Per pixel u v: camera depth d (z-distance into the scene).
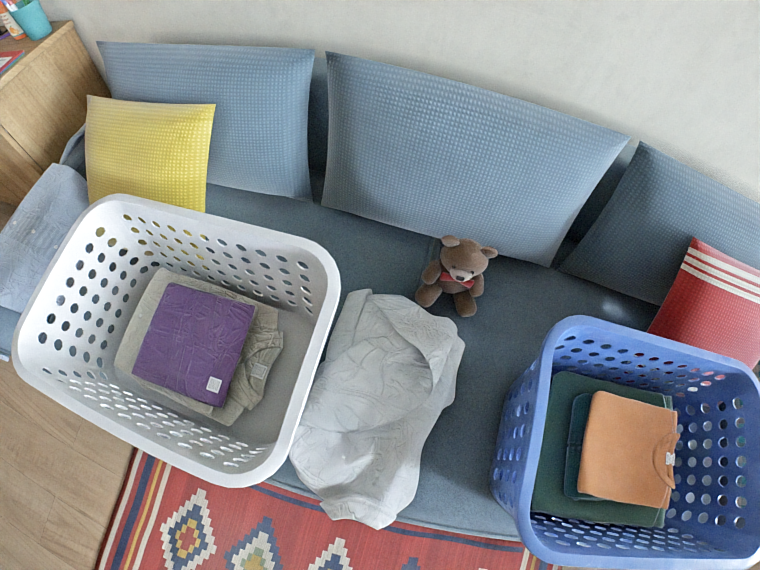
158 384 0.599
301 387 0.475
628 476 0.524
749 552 0.374
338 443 0.629
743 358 0.585
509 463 0.561
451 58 0.724
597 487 0.511
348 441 0.630
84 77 0.898
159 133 0.623
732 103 0.548
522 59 0.672
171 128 0.623
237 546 0.899
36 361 0.480
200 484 0.971
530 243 0.754
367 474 0.611
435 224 0.775
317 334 0.508
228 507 0.950
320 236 0.874
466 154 0.619
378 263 0.858
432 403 0.636
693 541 0.463
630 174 0.615
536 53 0.648
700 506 0.524
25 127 0.758
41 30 0.695
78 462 0.947
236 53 0.616
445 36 0.678
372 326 0.712
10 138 0.723
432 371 0.599
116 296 0.693
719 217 0.558
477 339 0.790
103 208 0.592
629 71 0.600
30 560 0.773
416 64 0.763
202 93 0.641
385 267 0.857
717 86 0.535
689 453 0.606
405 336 0.653
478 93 0.590
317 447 0.612
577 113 0.741
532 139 0.585
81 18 0.756
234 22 0.742
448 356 0.680
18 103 0.709
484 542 0.946
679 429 0.708
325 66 0.743
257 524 0.936
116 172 0.656
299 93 0.668
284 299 0.742
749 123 0.563
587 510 0.548
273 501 0.972
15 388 1.020
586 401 0.597
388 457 0.616
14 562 0.758
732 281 0.548
